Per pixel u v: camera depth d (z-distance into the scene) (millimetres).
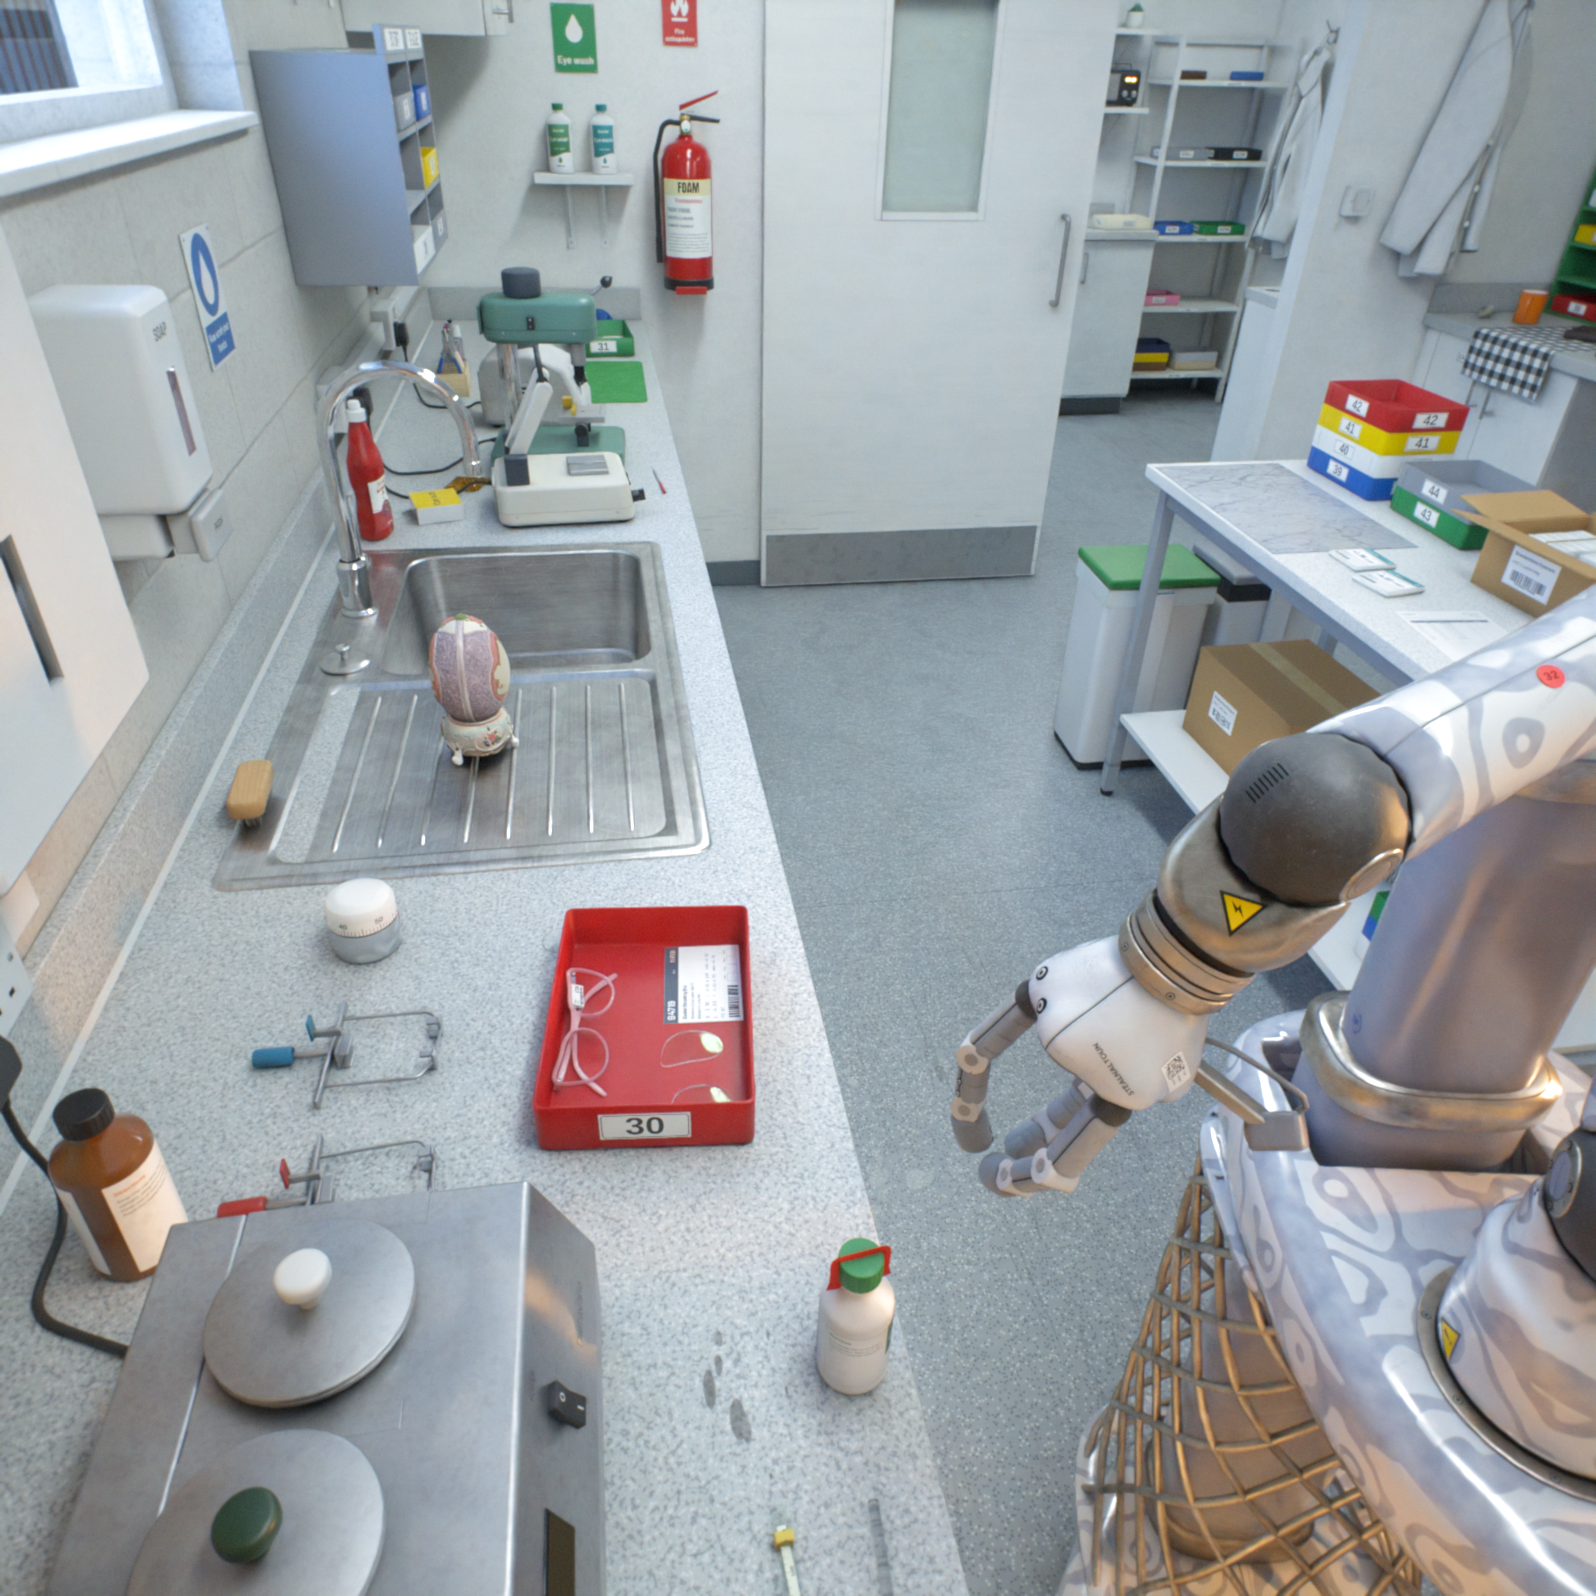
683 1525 666
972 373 3761
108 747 1104
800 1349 757
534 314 2137
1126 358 5935
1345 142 3614
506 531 1994
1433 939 789
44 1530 658
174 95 1682
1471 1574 676
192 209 1453
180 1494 531
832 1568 650
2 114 1176
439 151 3224
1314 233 3750
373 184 1876
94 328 999
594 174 3251
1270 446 4139
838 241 3475
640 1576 644
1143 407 6277
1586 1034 1941
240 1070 947
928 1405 1629
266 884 1148
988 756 3130
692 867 1195
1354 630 1880
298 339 1926
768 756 3100
